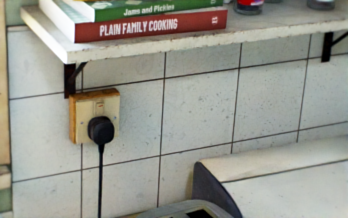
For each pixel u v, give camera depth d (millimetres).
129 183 1473
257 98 1528
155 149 1469
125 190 1475
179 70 1424
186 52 1415
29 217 1405
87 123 1347
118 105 1360
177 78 1429
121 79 1378
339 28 1275
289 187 1375
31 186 1382
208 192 1388
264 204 1333
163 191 1515
